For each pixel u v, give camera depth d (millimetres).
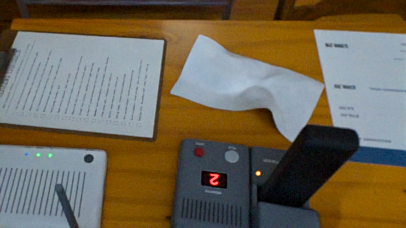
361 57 596
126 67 613
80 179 468
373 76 573
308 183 366
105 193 492
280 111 544
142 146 530
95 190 458
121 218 472
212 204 431
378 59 591
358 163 493
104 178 477
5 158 492
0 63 628
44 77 612
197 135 534
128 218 471
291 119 537
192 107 563
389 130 517
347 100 551
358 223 448
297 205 409
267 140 522
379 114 533
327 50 610
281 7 864
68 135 549
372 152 500
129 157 521
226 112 553
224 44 634
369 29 631
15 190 465
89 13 1894
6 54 651
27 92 596
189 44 639
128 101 572
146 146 529
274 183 386
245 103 541
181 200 437
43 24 694
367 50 604
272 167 453
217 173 453
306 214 395
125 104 569
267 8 1827
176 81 594
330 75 580
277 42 628
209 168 458
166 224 463
